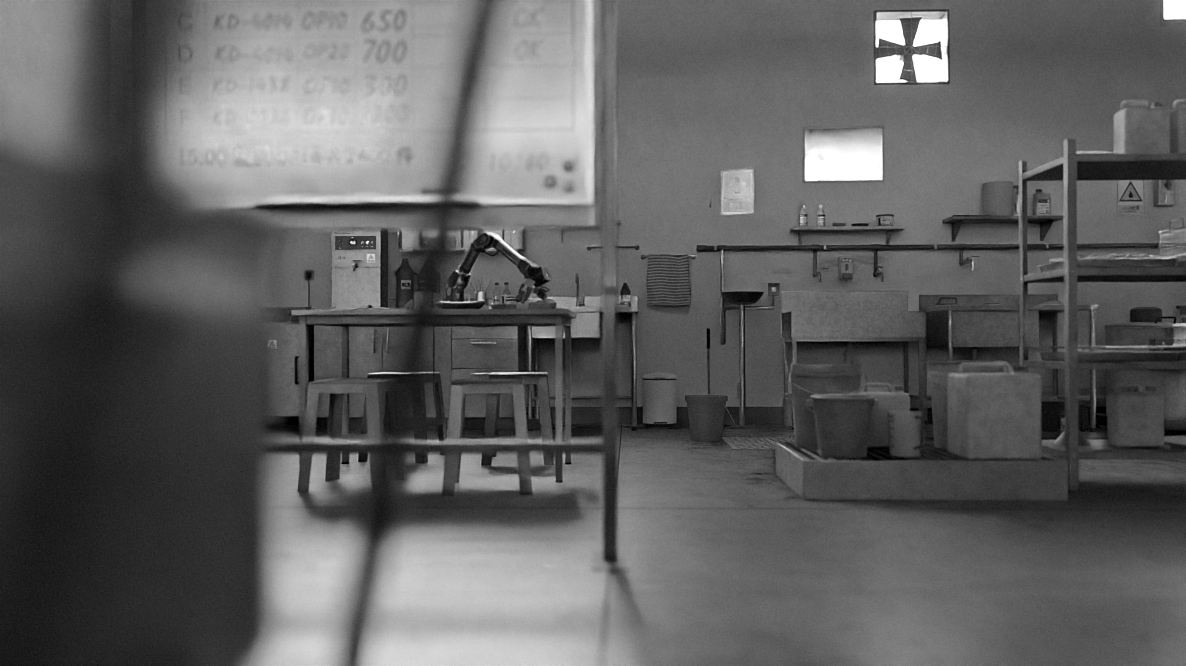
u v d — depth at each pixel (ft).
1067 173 12.632
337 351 21.732
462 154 2.353
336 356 21.732
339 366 21.728
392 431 2.348
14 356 1.445
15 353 1.447
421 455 15.751
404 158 8.635
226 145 8.688
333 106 8.659
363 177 8.645
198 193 1.977
